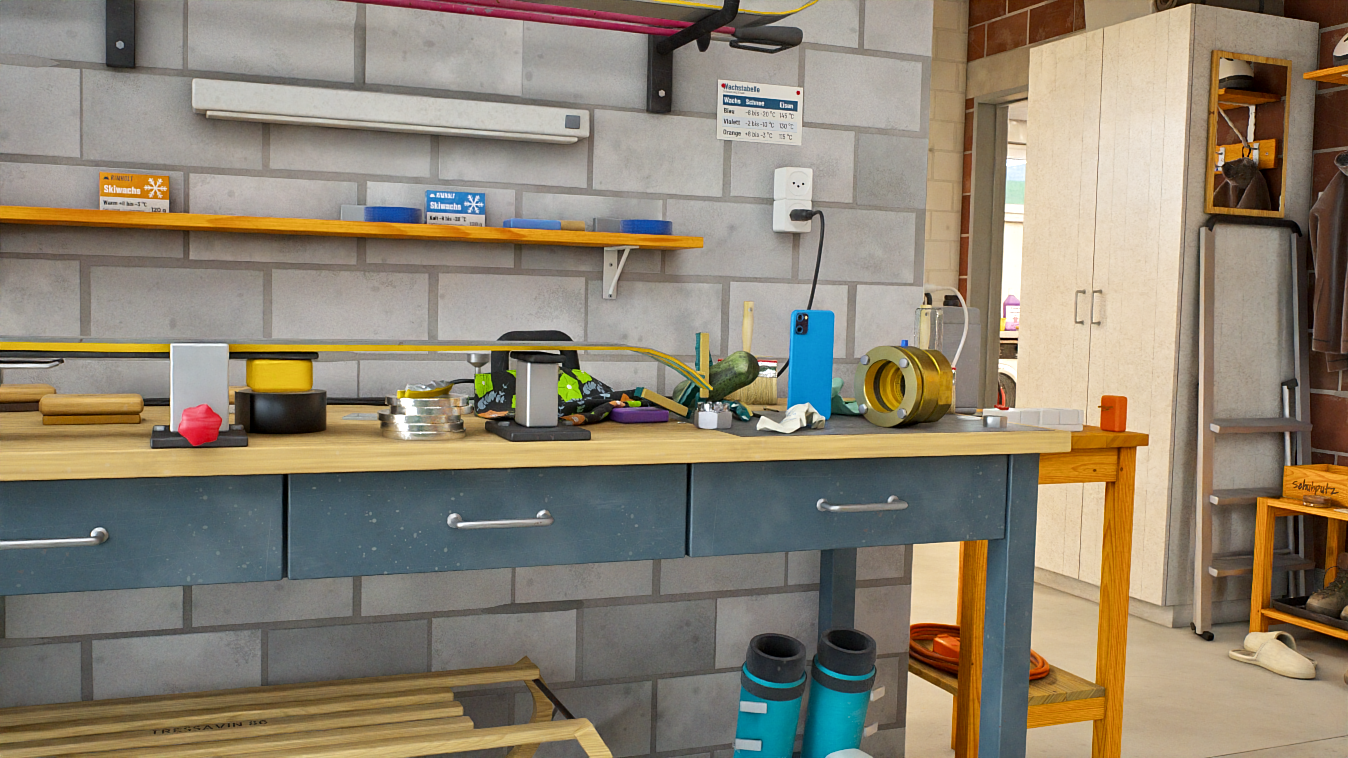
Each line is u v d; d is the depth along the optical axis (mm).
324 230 1818
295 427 1475
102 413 1522
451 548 1458
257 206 1904
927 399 1704
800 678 1941
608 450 1486
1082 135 4326
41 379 1809
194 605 1910
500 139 2037
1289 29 4012
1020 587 1766
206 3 1856
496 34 2023
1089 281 4295
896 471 1679
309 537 1396
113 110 1820
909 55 2315
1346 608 3622
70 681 1851
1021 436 1711
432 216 1959
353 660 2007
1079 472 2321
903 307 2347
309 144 1926
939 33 5839
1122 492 2353
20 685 1826
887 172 2314
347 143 1948
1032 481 1760
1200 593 3879
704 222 2183
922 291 2360
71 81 1796
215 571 1361
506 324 2063
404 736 1638
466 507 1461
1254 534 4108
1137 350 4078
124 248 1838
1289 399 4084
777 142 2224
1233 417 4036
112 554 1321
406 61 1972
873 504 1627
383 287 1984
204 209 1876
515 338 1824
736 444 1549
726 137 2186
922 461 1694
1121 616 2373
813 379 1785
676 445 1519
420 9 1917
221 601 1924
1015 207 8571
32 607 1825
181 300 1873
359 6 1940
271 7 1891
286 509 1410
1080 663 3588
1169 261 3944
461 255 2027
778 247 2240
